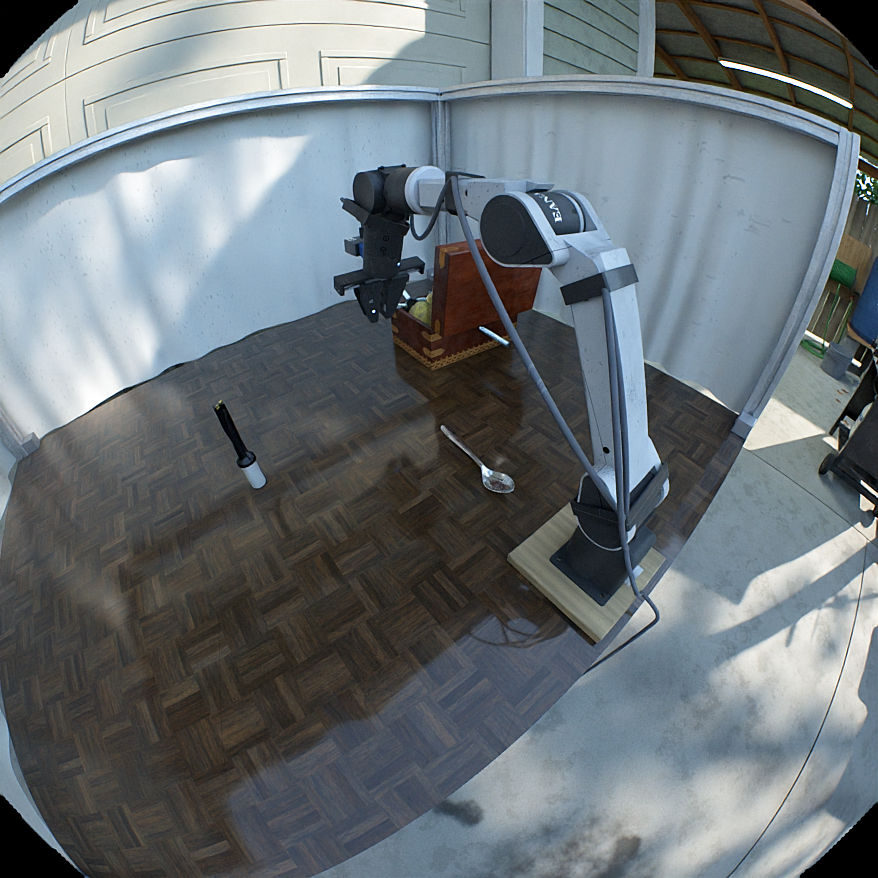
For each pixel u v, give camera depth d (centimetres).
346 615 41.1
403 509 52.8
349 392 74.1
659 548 46.3
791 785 57.2
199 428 66.9
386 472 58.1
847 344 247.7
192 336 84.6
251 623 39.6
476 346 82.9
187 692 32.2
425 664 36.9
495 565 46.0
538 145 75.0
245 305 91.9
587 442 62.3
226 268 82.6
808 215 39.2
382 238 46.0
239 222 77.3
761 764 68.8
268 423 67.5
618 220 71.9
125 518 50.1
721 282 60.0
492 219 27.2
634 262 74.1
